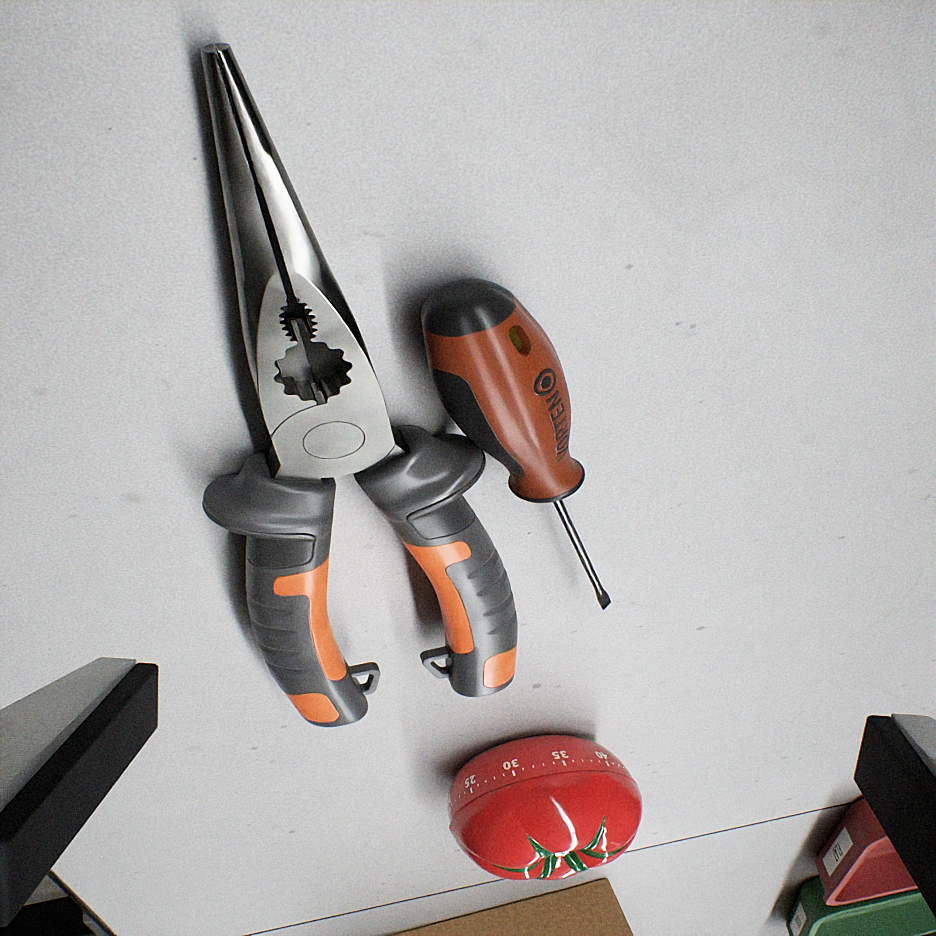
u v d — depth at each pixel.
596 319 0.266
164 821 0.423
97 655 0.330
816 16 0.215
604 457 0.307
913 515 0.365
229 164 0.203
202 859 0.457
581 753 0.414
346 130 0.213
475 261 0.244
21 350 0.237
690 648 0.404
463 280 0.236
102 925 0.489
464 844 0.413
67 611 0.310
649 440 0.306
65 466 0.266
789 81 0.225
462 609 0.310
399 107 0.212
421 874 0.521
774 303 0.274
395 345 0.259
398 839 0.483
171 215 0.219
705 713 0.450
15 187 0.208
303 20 0.195
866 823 0.552
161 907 0.486
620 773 0.416
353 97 0.208
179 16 0.190
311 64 0.201
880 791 0.096
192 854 0.451
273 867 0.478
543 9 0.202
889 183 0.252
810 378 0.300
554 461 0.271
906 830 0.089
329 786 0.429
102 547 0.292
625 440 0.304
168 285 0.232
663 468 0.317
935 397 0.318
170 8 0.188
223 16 0.191
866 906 0.632
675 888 0.618
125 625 0.321
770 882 0.647
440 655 0.338
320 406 0.248
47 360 0.241
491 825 0.401
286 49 0.198
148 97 0.200
